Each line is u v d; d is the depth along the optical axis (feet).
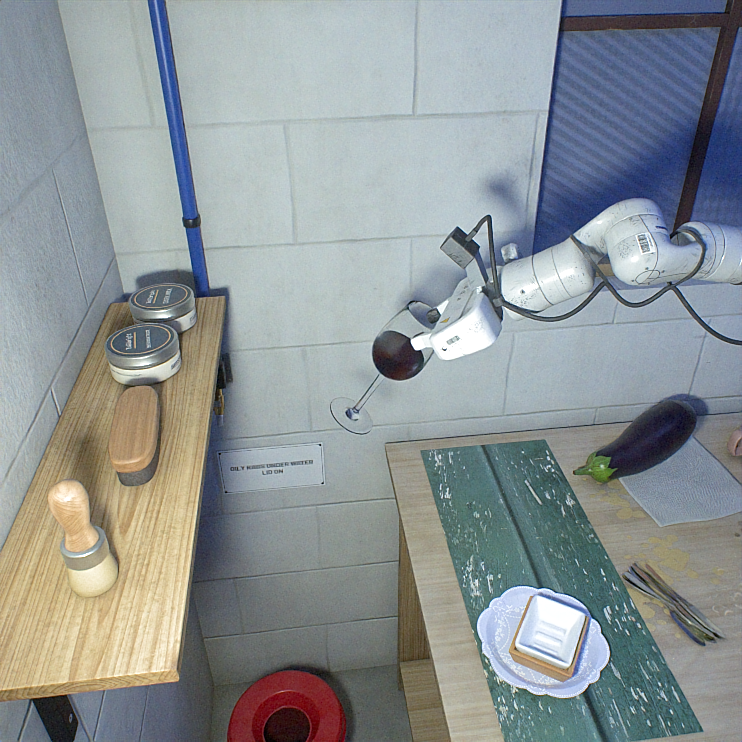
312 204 4.127
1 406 2.440
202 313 3.794
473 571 4.059
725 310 4.926
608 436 5.143
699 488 4.645
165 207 4.025
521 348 4.879
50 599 2.159
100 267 3.802
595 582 3.981
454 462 4.900
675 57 4.245
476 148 4.070
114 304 3.900
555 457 4.943
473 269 2.892
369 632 6.373
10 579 2.229
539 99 3.964
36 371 2.783
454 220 4.296
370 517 5.583
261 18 3.563
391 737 6.070
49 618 2.099
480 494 4.617
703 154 4.541
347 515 5.538
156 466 2.674
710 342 5.064
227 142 3.873
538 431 5.204
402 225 4.270
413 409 5.049
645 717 3.293
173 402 3.069
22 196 2.777
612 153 4.527
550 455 4.954
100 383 3.207
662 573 4.036
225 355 4.592
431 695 5.914
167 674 1.954
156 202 4.003
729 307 4.917
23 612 2.119
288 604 6.023
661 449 4.615
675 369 5.158
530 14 3.715
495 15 3.696
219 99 3.747
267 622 6.116
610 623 3.743
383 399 4.966
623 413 5.327
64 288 3.191
